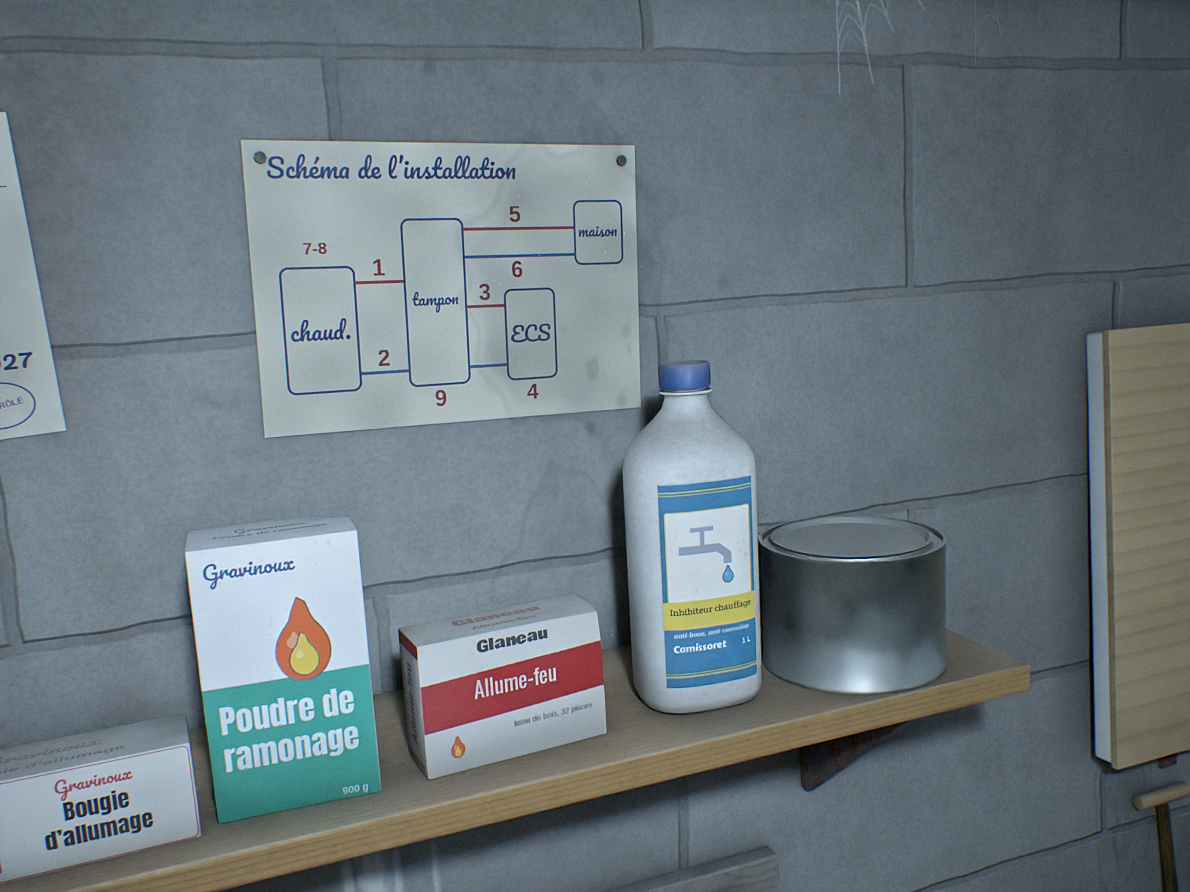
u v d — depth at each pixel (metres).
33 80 0.699
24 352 0.717
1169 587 1.084
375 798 0.670
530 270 0.839
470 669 0.692
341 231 0.782
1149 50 1.039
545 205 0.836
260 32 0.746
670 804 0.956
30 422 0.724
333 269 0.784
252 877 0.621
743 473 0.745
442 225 0.809
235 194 0.754
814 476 0.964
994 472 1.040
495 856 0.899
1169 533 1.078
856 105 0.928
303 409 0.789
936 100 0.957
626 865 0.947
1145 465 1.058
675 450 0.731
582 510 0.885
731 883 0.966
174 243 0.744
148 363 0.748
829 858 1.030
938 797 1.070
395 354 0.809
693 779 0.961
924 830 1.070
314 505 0.804
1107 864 1.173
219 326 0.762
